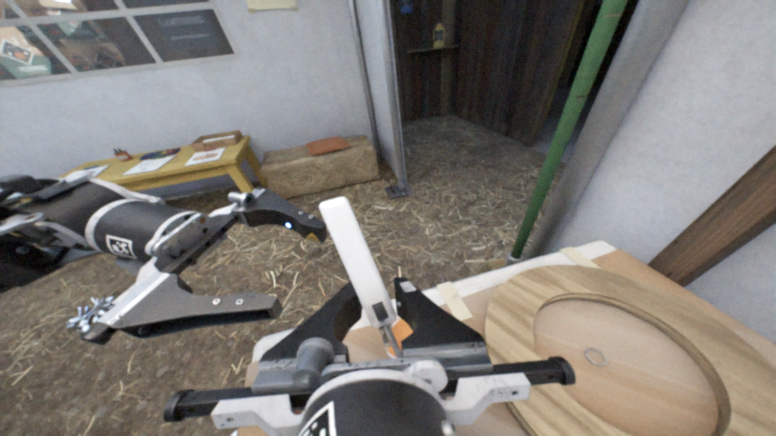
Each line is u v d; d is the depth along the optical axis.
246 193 0.229
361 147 1.956
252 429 0.262
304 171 1.909
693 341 0.274
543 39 1.946
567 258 0.407
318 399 0.088
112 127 1.818
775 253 0.298
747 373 0.246
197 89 1.808
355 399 0.081
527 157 2.267
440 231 1.539
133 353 1.077
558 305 0.341
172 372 0.993
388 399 0.081
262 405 0.102
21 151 1.772
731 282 0.343
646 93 0.365
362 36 1.806
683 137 0.343
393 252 1.429
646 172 0.396
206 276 1.419
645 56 0.322
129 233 0.181
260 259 1.492
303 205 1.960
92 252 0.219
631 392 0.256
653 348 0.287
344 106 2.161
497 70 2.515
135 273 0.245
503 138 2.708
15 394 0.984
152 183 1.598
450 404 0.097
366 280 0.167
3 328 1.257
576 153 0.443
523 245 0.588
